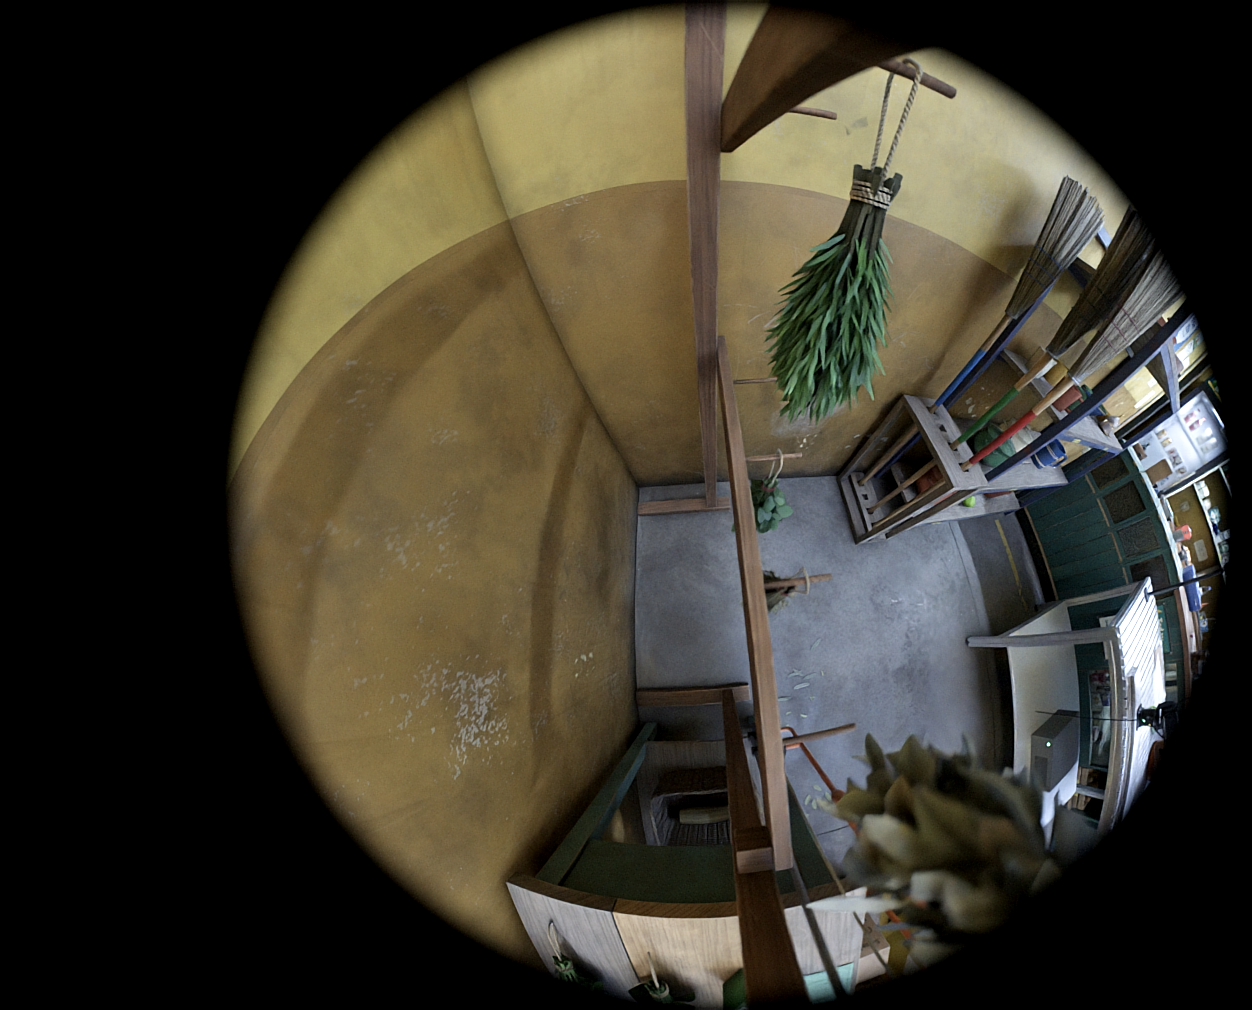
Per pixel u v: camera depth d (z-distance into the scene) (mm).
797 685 870
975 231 254
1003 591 1024
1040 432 930
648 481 1194
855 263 117
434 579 199
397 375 141
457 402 239
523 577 376
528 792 218
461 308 208
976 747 666
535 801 220
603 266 369
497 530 325
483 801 139
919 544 1149
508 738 237
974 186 169
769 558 1103
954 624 962
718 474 1199
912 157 167
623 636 820
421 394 179
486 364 284
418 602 170
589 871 150
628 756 535
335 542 83
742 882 110
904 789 66
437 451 214
